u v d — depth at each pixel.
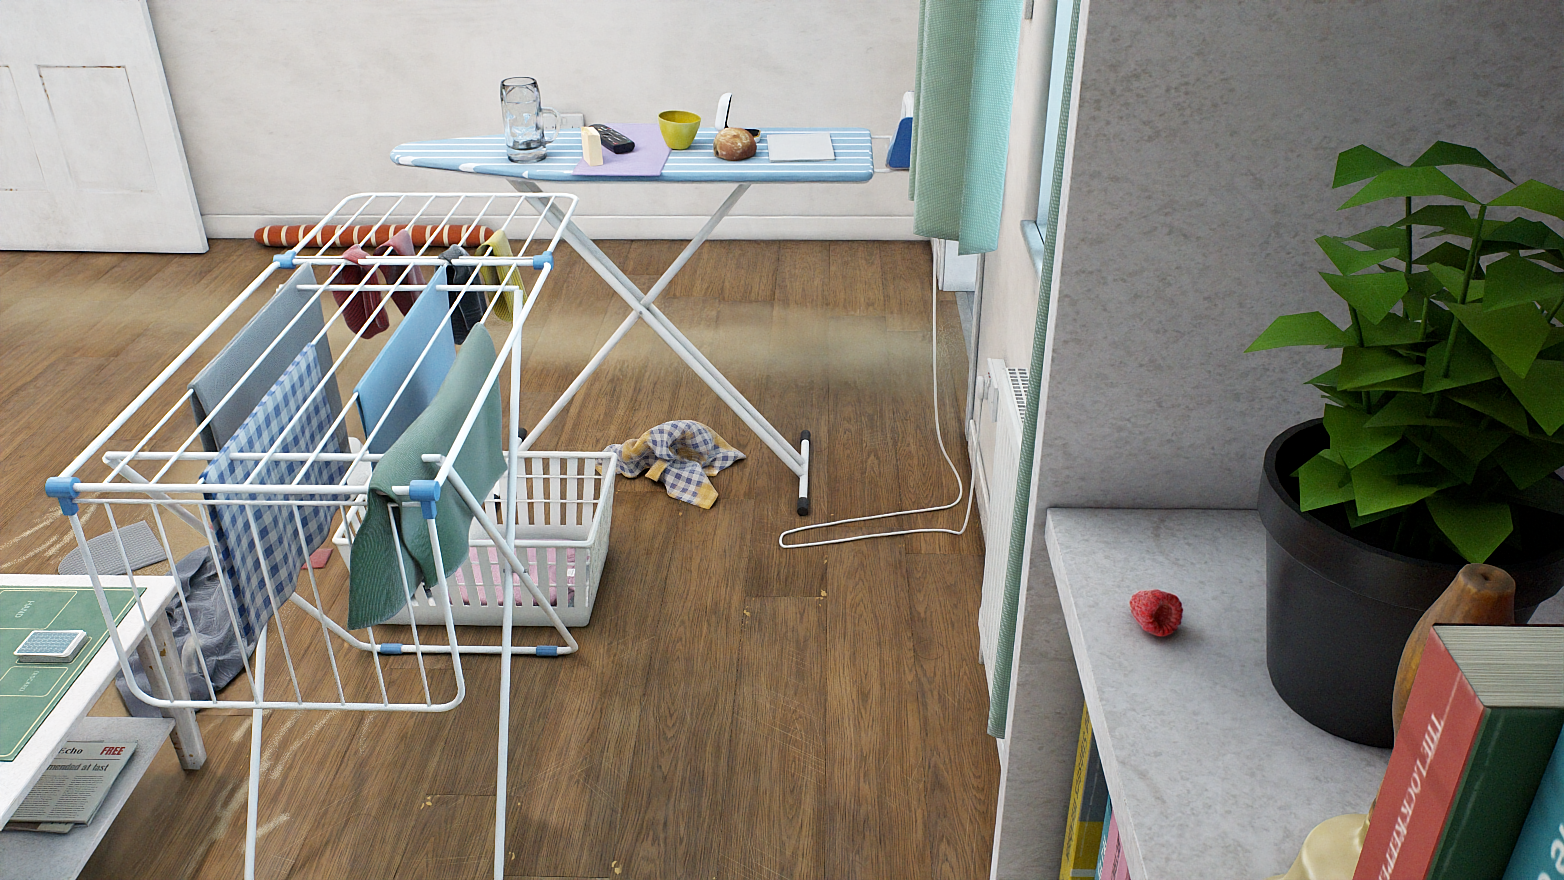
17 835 2.174
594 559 2.824
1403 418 0.429
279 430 1.958
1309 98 0.529
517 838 2.338
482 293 2.497
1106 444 0.616
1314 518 0.451
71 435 3.658
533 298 2.234
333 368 2.007
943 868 2.268
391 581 1.766
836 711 2.623
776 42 4.565
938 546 3.132
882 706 2.635
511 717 2.618
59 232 4.854
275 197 4.926
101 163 4.702
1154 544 0.606
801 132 3.085
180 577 2.925
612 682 2.709
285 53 4.644
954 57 2.152
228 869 2.282
